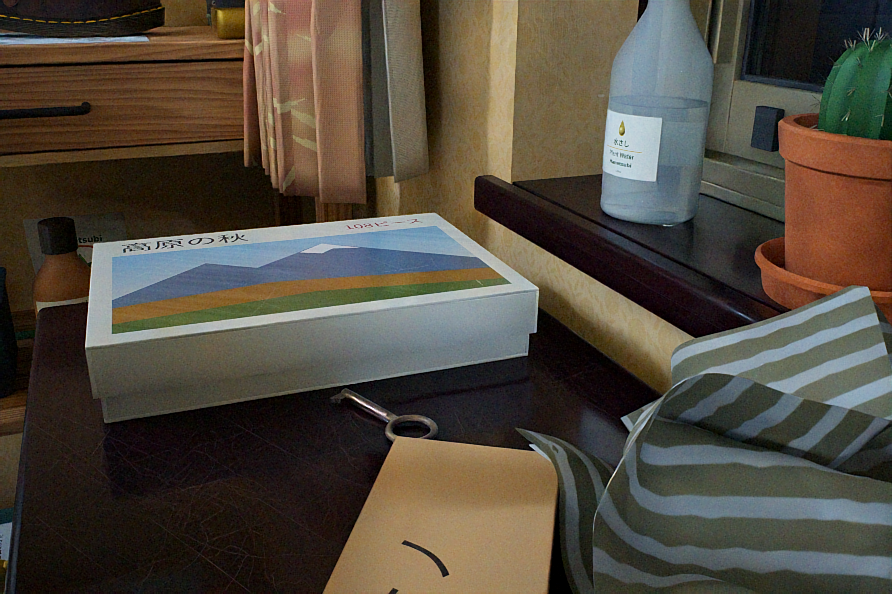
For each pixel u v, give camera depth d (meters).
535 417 0.411
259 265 0.490
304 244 0.531
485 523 0.283
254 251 0.515
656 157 0.510
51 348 0.477
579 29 0.622
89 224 1.027
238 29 0.842
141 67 0.807
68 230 0.896
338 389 0.436
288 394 0.429
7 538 1.073
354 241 0.538
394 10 0.649
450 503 0.294
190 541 0.315
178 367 0.398
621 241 0.495
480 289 0.458
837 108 0.372
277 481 0.354
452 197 0.756
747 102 0.616
